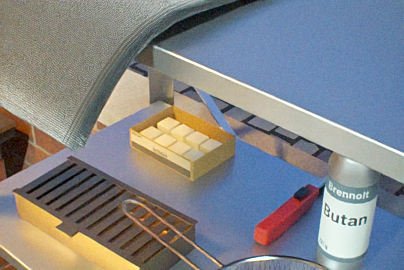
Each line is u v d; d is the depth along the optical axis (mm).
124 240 913
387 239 981
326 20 615
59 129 559
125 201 914
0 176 1791
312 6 641
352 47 571
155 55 575
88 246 930
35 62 596
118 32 565
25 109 588
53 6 610
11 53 617
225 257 952
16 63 609
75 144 555
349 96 504
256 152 1161
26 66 601
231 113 3411
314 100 499
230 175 1108
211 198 1059
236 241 979
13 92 603
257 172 1114
